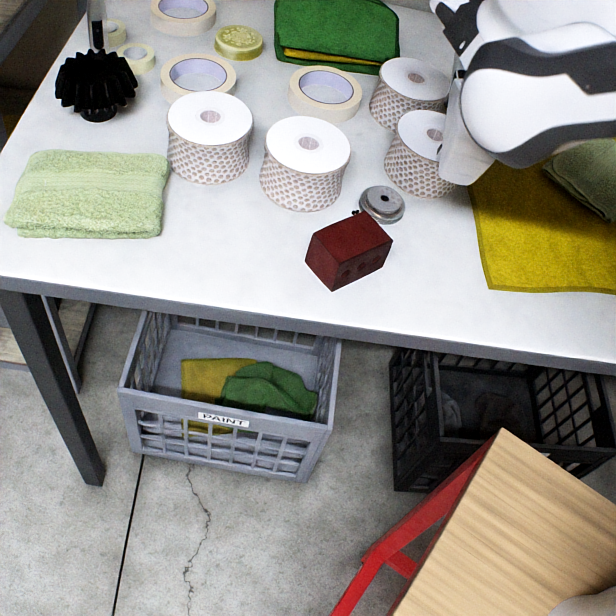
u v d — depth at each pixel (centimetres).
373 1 98.7
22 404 141.9
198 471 140.8
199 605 124.0
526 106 40.6
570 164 83.6
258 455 144.5
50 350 85.6
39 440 137.8
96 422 143.0
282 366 159.3
